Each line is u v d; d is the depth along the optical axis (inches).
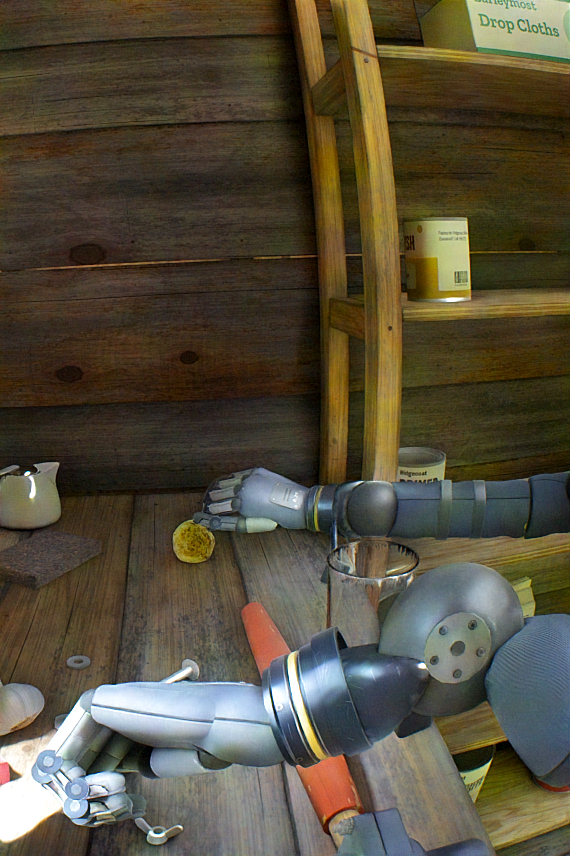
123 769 13.82
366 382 36.41
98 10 48.34
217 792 18.70
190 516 45.09
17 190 50.96
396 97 41.75
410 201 45.36
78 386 51.49
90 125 49.30
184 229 48.90
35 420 52.58
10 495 45.25
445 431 46.46
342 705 9.73
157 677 26.55
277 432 49.18
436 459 39.85
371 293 34.81
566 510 24.69
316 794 16.17
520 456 45.08
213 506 35.20
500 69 31.57
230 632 29.42
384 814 11.48
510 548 34.21
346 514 32.04
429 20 39.45
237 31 46.48
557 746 7.35
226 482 36.10
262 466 49.52
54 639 30.74
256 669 25.94
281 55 46.21
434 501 28.74
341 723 9.66
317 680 10.21
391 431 34.42
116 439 51.51
